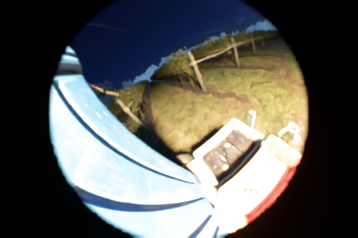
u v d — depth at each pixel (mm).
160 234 52
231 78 2818
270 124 974
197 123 2093
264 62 2362
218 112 1984
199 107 2556
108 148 137
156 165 272
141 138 2916
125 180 119
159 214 102
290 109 769
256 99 1535
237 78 2588
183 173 439
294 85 846
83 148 79
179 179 356
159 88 8725
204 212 219
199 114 2299
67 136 56
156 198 143
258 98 1512
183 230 84
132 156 199
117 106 6235
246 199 278
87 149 86
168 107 3691
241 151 614
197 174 722
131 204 89
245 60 3548
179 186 281
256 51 3983
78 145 71
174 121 2653
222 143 767
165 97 5040
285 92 993
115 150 165
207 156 775
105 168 99
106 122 177
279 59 1800
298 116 566
